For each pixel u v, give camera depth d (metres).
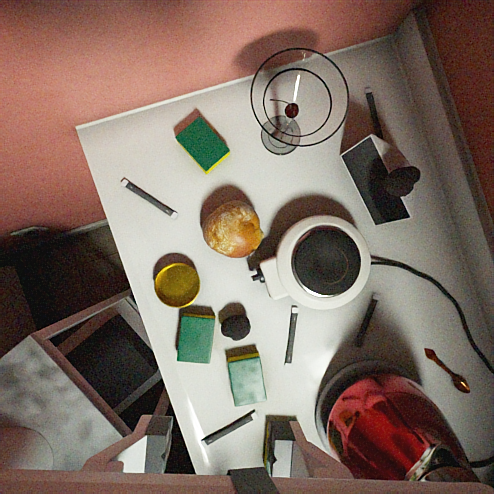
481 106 0.446
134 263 0.514
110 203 0.511
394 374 0.493
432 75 0.490
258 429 0.528
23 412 0.600
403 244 0.547
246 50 0.451
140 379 1.061
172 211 0.514
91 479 0.088
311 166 0.536
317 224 0.479
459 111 0.484
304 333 0.534
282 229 0.532
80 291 1.357
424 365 0.550
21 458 0.550
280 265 0.479
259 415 0.528
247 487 0.087
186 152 0.517
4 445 0.558
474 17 0.414
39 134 0.492
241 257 0.504
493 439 0.559
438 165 0.540
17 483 0.084
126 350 1.058
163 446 0.124
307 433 0.534
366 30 0.504
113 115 0.508
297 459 0.125
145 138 0.515
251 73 0.519
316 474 0.108
